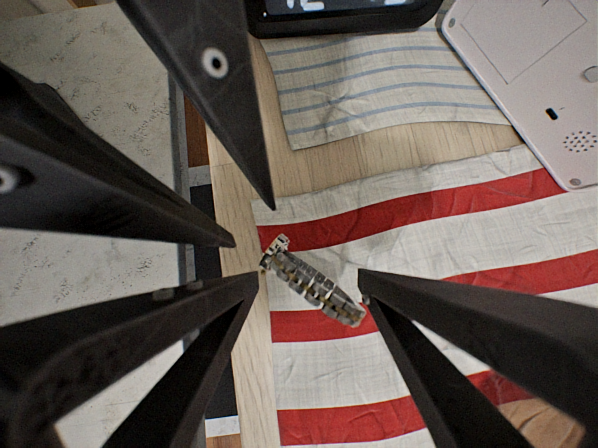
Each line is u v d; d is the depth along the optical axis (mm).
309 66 157
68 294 245
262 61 161
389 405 123
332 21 146
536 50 115
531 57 118
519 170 140
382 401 124
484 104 147
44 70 292
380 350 128
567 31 103
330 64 157
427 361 57
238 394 128
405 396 123
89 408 227
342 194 142
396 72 153
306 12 140
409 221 139
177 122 293
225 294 67
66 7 963
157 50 52
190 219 58
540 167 140
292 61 158
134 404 226
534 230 135
